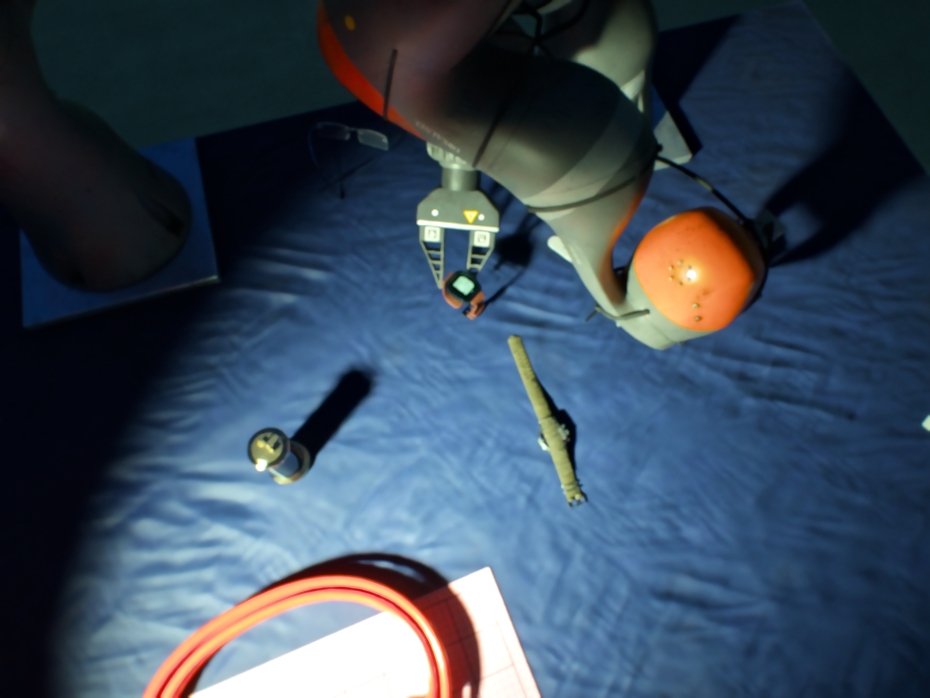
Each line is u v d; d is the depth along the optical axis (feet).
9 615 2.560
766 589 2.622
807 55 3.810
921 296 3.169
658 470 2.813
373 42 1.615
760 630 2.560
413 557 2.660
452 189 2.739
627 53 2.889
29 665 2.490
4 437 2.849
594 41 2.848
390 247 3.257
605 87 1.769
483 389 2.957
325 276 3.187
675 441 2.866
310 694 2.452
